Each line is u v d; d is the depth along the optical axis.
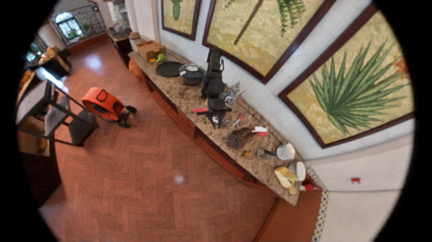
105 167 0.797
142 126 1.318
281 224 0.774
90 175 0.618
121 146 1.047
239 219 1.005
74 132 0.615
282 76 0.548
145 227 0.617
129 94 1.491
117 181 0.793
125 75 1.674
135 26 1.010
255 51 0.540
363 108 0.191
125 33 1.122
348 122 0.304
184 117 0.941
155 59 0.921
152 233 0.601
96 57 1.634
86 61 1.404
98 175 0.689
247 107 0.914
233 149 0.654
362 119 0.211
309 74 0.381
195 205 1.003
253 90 0.806
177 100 0.720
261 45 0.482
